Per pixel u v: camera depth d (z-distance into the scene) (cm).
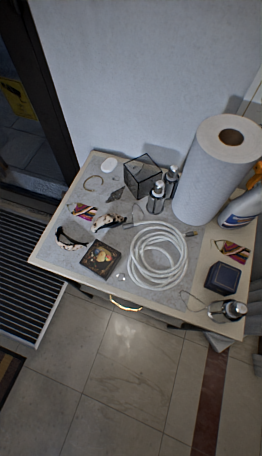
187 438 98.2
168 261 50.8
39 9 40.2
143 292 47.9
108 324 119.2
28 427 101.4
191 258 51.0
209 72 39.3
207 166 36.3
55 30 42.4
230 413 101.6
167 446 97.3
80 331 118.0
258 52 34.7
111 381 107.9
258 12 30.8
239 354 111.5
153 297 47.4
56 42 44.2
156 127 53.6
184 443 97.6
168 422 100.7
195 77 40.8
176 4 33.2
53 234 54.6
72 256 51.9
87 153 72.2
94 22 38.9
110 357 112.4
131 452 96.7
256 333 82.5
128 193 59.3
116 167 63.3
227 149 34.7
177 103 46.3
